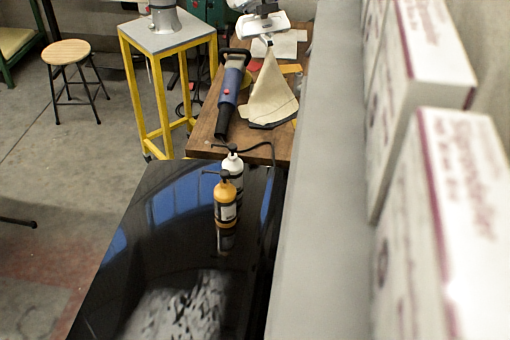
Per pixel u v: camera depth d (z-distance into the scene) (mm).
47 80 3534
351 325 349
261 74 1631
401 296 261
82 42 2970
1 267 2256
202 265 1204
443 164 246
